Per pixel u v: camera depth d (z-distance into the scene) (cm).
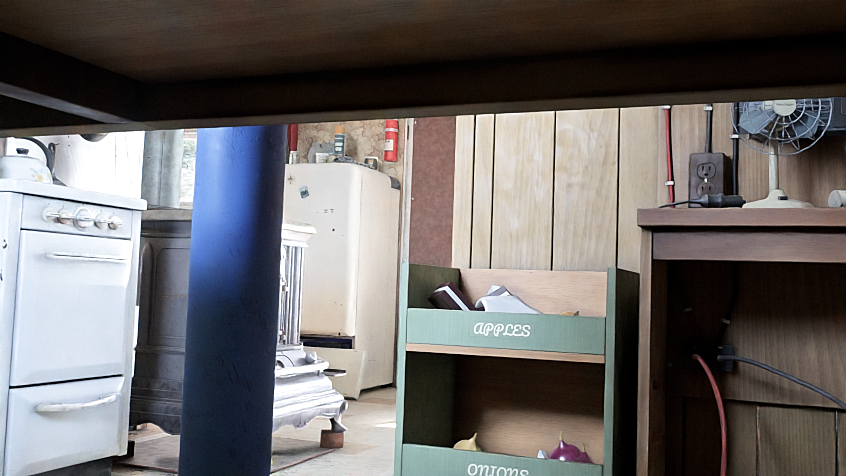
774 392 156.3
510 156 181.5
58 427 238.4
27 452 228.4
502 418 175.7
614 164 172.9
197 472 89.4
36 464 231.5
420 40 33.6
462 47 34.4
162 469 282.1
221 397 89.7
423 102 36.8
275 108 39.7
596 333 141.8
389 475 290.3
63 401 240.1
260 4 30.0
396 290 558.5
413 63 37.1
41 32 34.4
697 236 138.3
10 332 226.2
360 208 502.7
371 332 518.3
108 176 343.8
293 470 292.8
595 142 174.7
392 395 509.3
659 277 151.5
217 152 91.8
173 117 41.9
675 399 164.7
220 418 89.5
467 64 36.6
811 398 153.9
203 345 90.4
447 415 175.5
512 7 29.4
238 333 90.4
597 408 168.5
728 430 160.6
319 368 324.7
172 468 282.9
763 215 132.4
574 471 141.3
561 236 175.8
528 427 173.4
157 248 300.9
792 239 132.9
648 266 140.4
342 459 314.6
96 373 253.4
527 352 146.0
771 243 134.0
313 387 318.1
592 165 174.6
